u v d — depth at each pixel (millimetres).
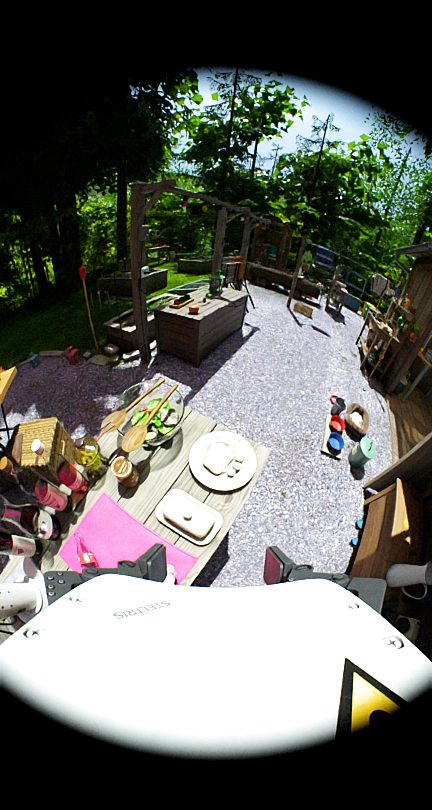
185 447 627
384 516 856
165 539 442
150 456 595
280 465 1450
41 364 1980
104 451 581
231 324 2255
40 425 979
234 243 9139
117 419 540
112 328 2006
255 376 2020
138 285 1324
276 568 85
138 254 1091
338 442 1568
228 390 1878
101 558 365
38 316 3206
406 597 340
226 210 1424
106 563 359
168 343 1976
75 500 458
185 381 1906
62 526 393
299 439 1603
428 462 755
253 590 50
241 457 594
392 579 434
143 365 1995
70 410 1560
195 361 1960
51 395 1641
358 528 1086
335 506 1228
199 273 4686
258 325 2775
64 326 2630
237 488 559
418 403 2278
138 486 530
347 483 1357
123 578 50
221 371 2035
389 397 2177
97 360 1995
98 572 60
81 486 455
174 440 638
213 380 1943
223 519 497
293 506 1249
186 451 619
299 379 2093
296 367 2221
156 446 619
